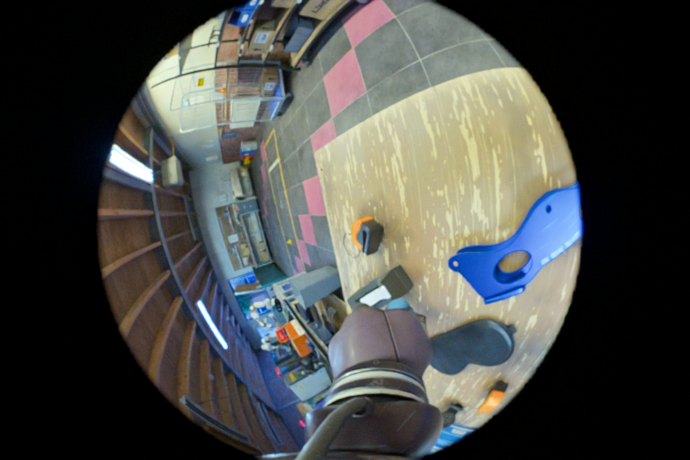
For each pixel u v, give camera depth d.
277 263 6.538
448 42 0.452
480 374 0.167
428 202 0.216
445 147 0.173
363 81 1.042
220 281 6.168
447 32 0.404
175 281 2.282
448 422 0.161
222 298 5.697
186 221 4.538
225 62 1.293
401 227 0.267
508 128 0.103
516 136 0.098
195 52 0.881
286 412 3.717
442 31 0.422
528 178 0.101
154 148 2.258
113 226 0.826
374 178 0.286
